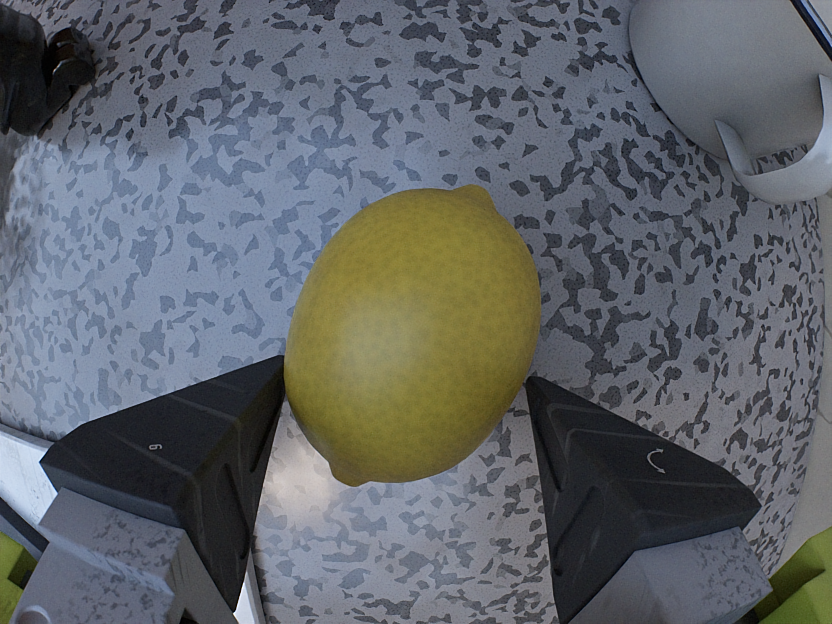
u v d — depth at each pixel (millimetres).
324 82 115
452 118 117
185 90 113
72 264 116
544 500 79
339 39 113
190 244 117
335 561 127
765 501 133
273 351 121
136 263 117
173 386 121
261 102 115
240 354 121
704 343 125
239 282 119
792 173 62
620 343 124
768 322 126
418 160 118
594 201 120
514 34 115
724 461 130
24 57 72
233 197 117
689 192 121
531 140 118
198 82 113
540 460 85
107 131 113
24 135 103
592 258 121
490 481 126
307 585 128
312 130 116
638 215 121
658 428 127
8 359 118
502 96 117
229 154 116
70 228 115
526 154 118
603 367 124
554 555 69
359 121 116
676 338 124
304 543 126
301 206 118
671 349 125
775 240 123
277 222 118
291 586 128
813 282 125
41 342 118
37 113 98
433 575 129
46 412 120
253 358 121
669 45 93
